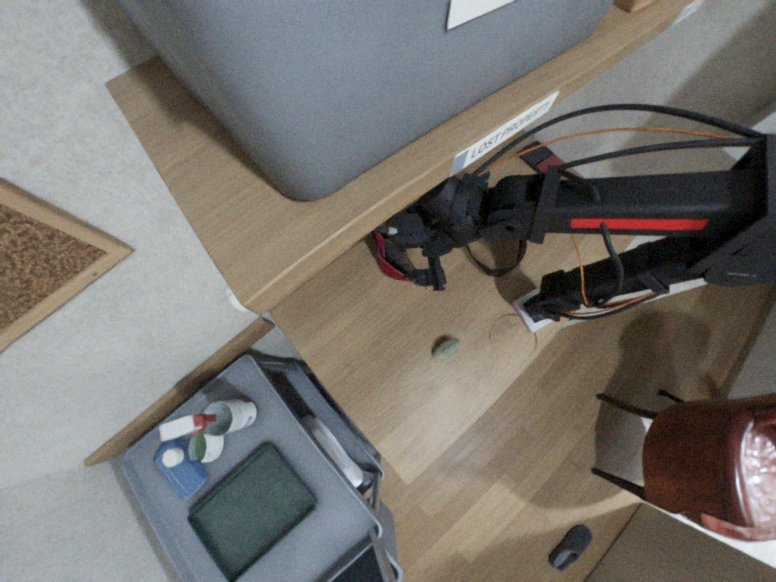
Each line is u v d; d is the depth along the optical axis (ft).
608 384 4.463
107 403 1.360
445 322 1.922
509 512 3.862
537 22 0.375
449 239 1.305
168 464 1.391
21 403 0.946
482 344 1.877
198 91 0.339
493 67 0.400
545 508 3.871
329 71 0.227
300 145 0.280
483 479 4.020
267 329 2.054
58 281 0.722
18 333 0.720
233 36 0.164
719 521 2.446
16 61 0.410
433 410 1.744
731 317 4.863
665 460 2.805
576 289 1.323
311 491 1.746
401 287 1.996
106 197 0.688
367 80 0.265
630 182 0.778
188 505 1.690
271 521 1.665
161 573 1.558
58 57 0.442
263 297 0.375
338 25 0.198
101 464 1.728
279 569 1.587
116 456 1.775
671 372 4.521
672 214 0.699
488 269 1.920
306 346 1.862
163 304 1.160
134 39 0.499
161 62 0.529
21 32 0.391
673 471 2.691
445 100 0.390
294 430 1.870
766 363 4.053
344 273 2.024
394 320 1.923
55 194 0.595
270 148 0.278
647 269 0.976
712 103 1.376
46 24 0.404
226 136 0.451
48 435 1.188
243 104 0.221
